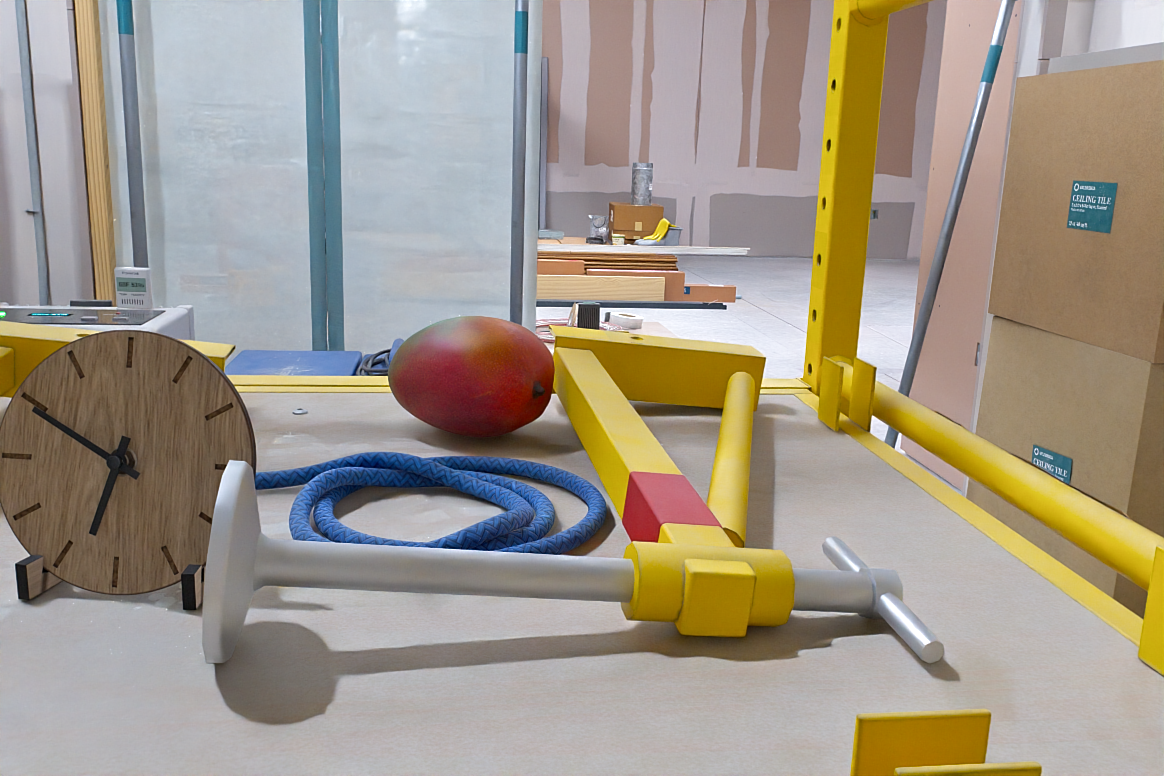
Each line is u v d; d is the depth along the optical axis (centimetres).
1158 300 193.0
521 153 235.4
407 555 41.6
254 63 231.0
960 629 46.1
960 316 310.3
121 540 46.0
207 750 35.0
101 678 39.4
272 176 237.1
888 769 29.1
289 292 243.5
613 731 37.0
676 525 47.1
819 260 95.0
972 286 303.2
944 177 320.8
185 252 238.2
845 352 93.3
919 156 1027.2
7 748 34.7
